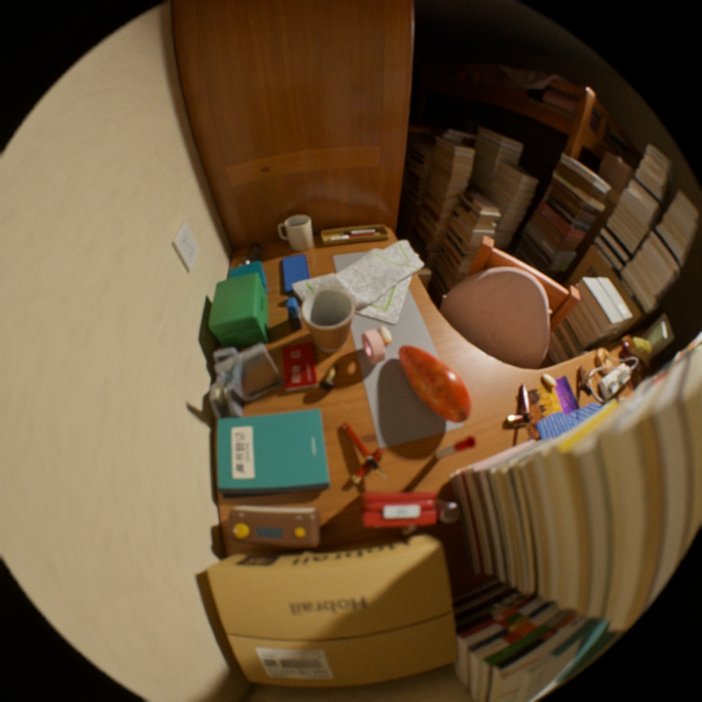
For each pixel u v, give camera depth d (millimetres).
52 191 74
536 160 1675
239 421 440
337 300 508
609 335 598
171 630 107
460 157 882
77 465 124
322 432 431
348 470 421
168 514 244
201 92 278
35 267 84
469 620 183
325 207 701
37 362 96
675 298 535
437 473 409
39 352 99
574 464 133
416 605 197
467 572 301
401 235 1810
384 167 597
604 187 453
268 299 628
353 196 680
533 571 158
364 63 295
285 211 685
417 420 462
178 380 374
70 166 84
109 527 131
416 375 447
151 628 83
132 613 79
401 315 590
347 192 664
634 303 527
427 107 2792
